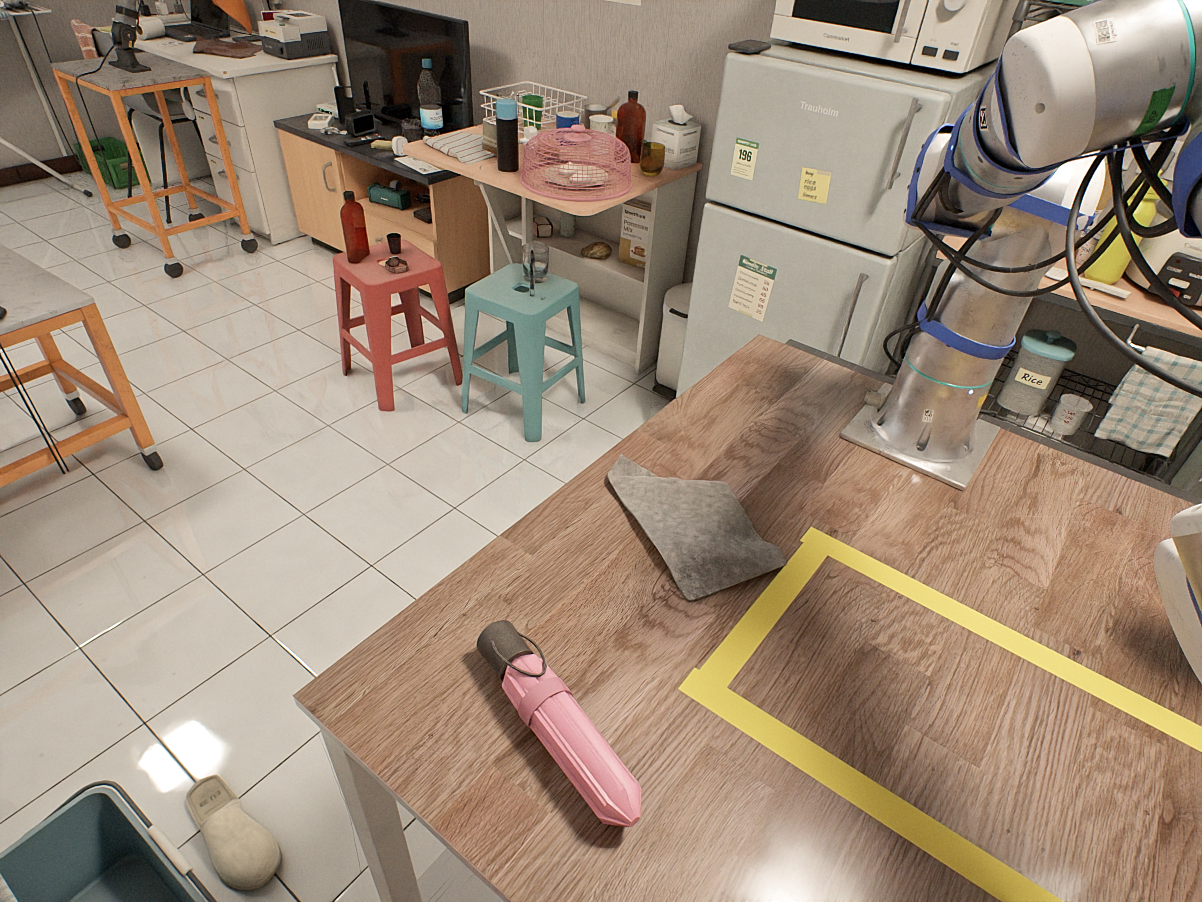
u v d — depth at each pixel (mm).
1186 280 1516
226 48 3195
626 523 947
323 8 3228
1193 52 481
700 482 980
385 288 2253
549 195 2103
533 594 846
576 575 873
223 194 3451
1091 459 1120
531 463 2311
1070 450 1135
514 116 2154
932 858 643
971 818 672
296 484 2172
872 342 1820
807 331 1841
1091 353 2002
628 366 2793
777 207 1732
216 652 1710
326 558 1954
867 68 1565
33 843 1196
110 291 3004
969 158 716
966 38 1470
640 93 2470
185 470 2190
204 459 2234
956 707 763
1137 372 1554
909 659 807
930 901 615
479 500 2165
